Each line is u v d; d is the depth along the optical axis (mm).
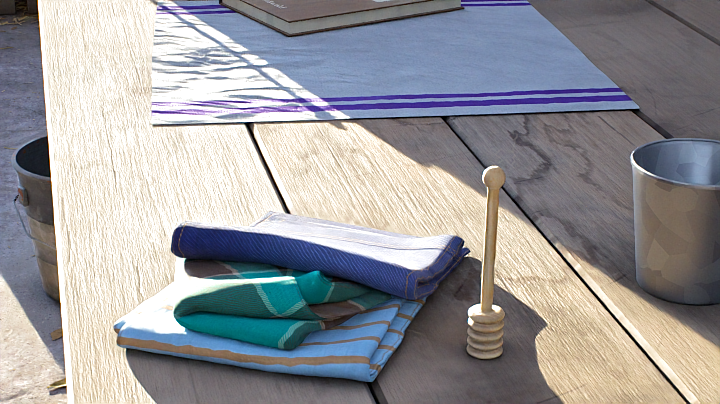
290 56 1337
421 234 957
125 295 870
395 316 822
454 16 1474
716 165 894
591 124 1166
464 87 1254
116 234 956
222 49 1357
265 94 1234
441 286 883
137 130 1149
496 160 1088
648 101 1223
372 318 817
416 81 1270
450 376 778
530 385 770
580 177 1056
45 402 2291
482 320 786
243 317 793
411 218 983
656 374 781
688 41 1396
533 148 1113
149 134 1141
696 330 830
